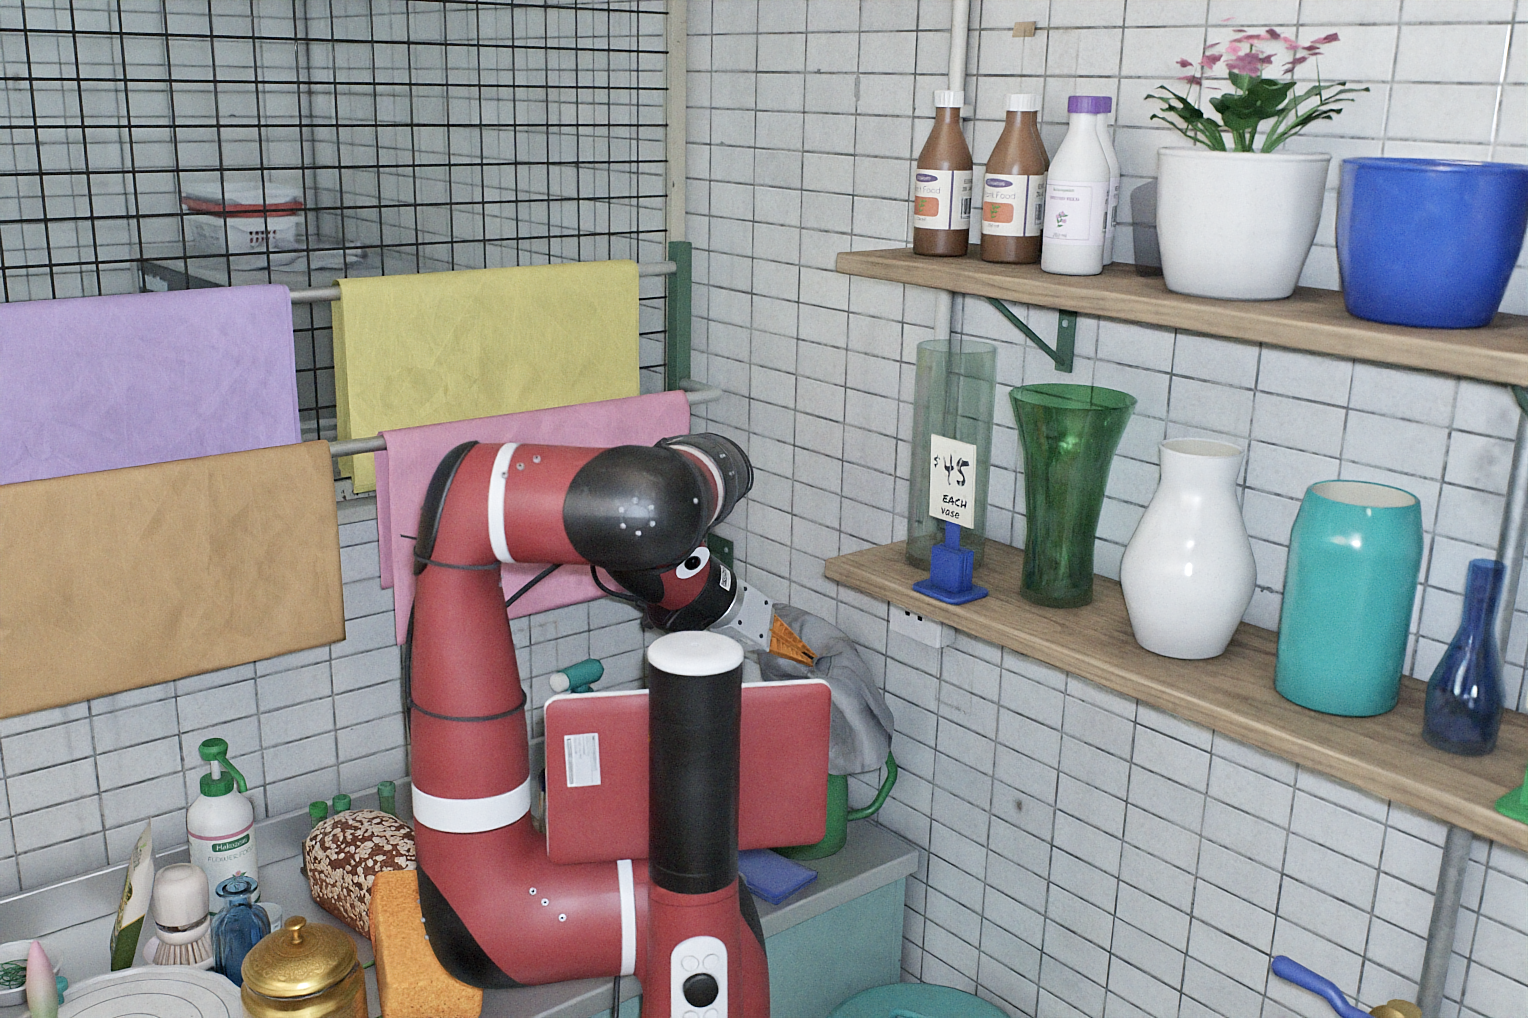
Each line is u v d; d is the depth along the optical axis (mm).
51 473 1541
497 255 2573
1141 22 1481
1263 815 1522
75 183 2824
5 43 2689
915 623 1839
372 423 1766
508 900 1299
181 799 1799
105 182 2858
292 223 2769
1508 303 1244
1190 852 1604
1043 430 1670
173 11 2865
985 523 1764
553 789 1268
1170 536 1360
